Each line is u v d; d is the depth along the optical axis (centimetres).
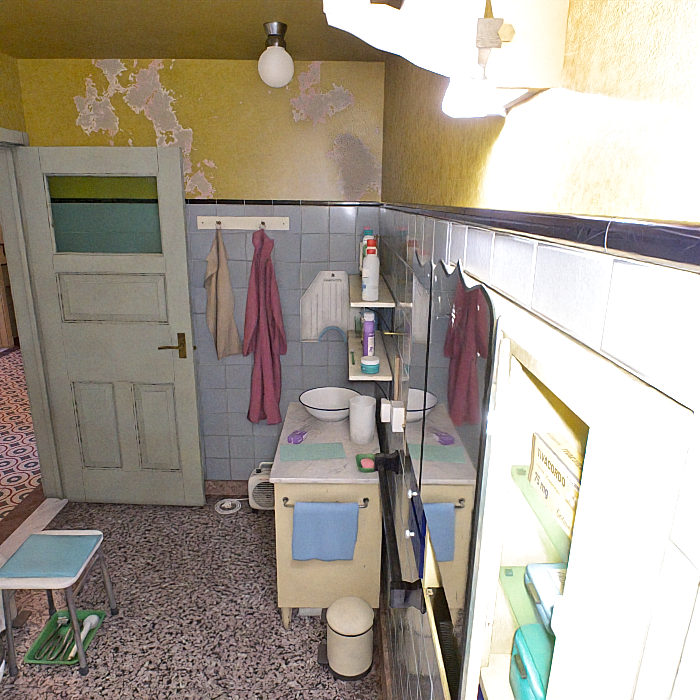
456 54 45.3
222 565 267.5
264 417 310.3
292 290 297.6
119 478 313.4
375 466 172.5
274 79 213.0
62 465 312.1
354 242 290.7
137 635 223.0
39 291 283.5
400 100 188.8
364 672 204.6
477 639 33.2
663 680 30.0
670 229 29.3
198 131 275.0
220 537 289.8
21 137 265.9
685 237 27.9
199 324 302.4
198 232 288.5
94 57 262.4
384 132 265.3
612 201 38.3
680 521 28.8
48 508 313.0
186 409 300.1
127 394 298.5
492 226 65.1
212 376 311.1
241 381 312.1
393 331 197.9
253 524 302.0
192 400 298.5
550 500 41.7
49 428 309.4
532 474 45.5
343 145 277.6
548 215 47.3
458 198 90.8
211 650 216.4
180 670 206.7
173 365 293.2
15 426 423.6
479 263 73.2
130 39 232.1
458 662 74.0
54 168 265.8
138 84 268.4
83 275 281.9
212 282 287.5
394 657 179.7
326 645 214.7
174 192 267.6
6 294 633.7
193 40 233.4
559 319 45.8
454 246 89.9
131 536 288.9
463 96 64.5
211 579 257.4
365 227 246.5
